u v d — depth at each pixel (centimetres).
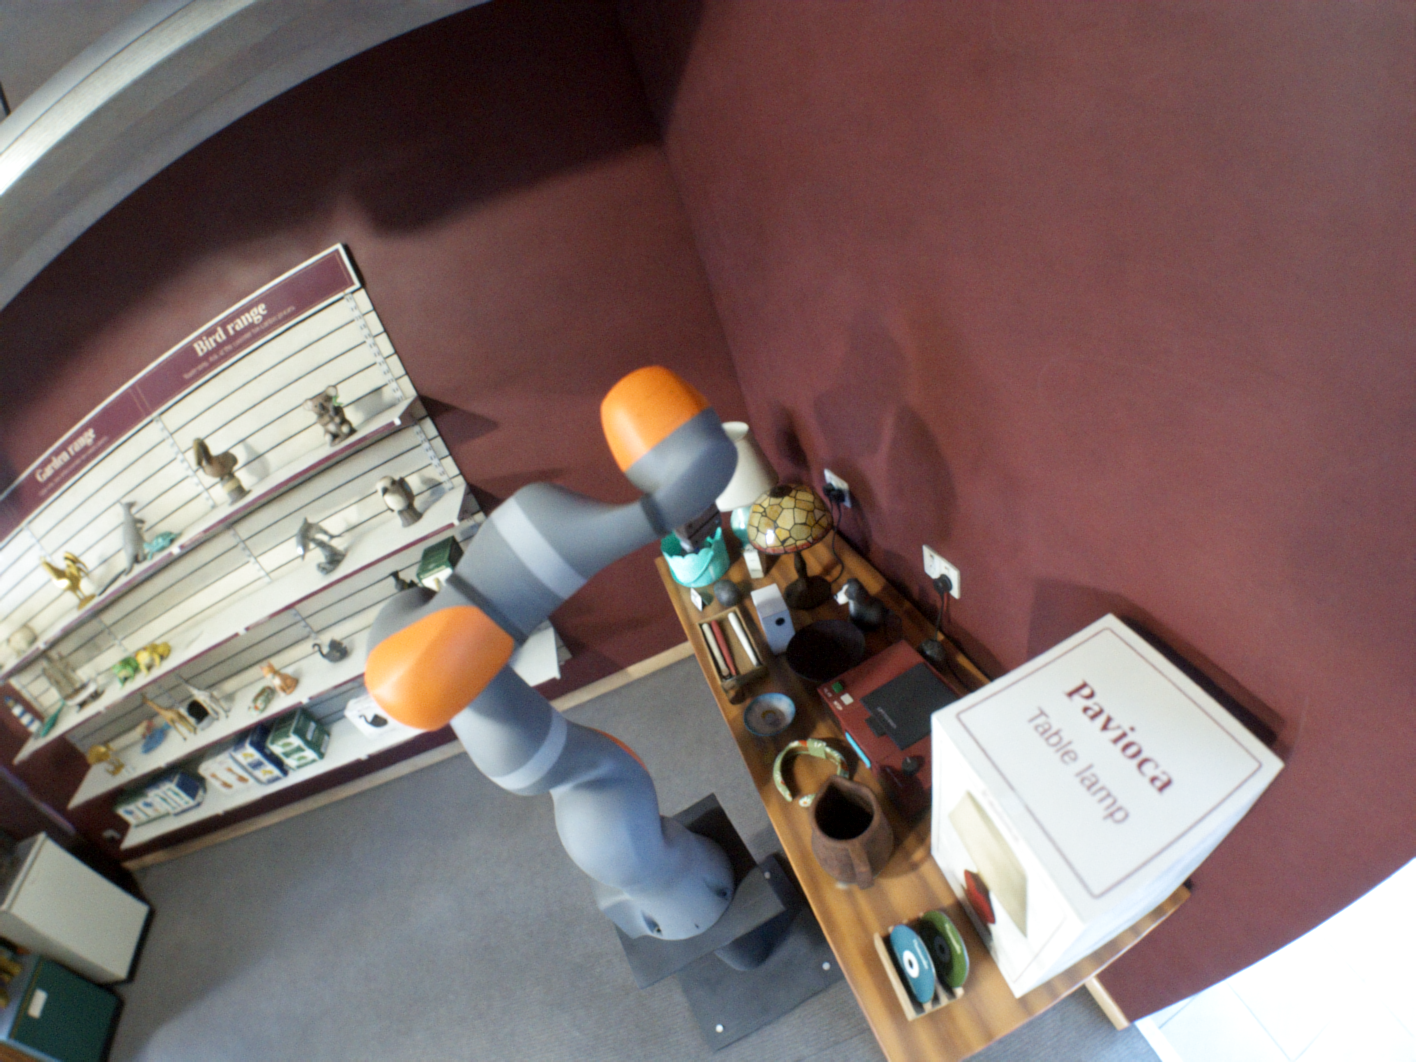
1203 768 38.7
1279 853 40.7
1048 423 62.4
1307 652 35.0
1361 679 29.4
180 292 120.4
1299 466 31.7
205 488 149.2
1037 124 41.6
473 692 55.3
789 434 166.3
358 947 158.1
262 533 163.4
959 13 40.7
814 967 124.1
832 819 83.4
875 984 64.3
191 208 110.6
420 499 177.6
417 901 172.2
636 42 122.5
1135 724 45.5
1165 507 48.8
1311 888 35.8
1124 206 38.0
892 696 95.9
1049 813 42.6
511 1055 119.7
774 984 123.2
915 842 80.8
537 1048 120.8
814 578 141.3
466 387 166.4
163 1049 118.5
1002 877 49.6
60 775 170.9
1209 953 54.1
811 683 116.5
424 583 162.5
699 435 58.9
